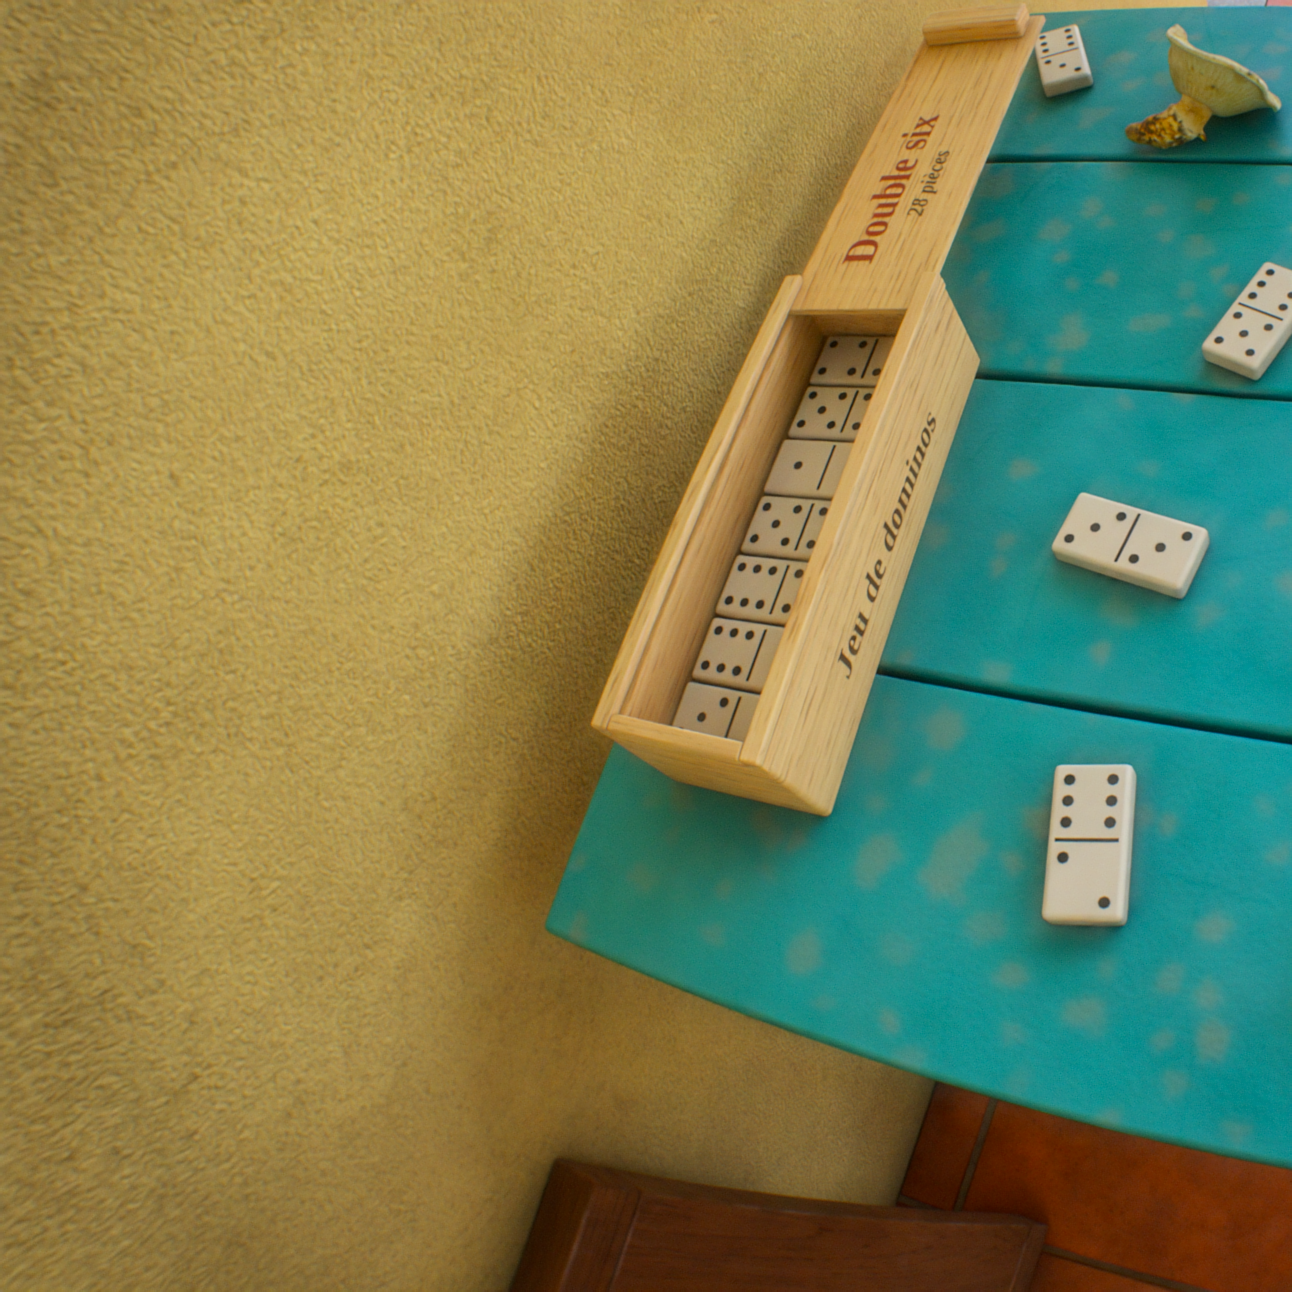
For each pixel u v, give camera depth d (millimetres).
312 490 305
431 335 344
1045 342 435
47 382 222
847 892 337
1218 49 509
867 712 369
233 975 281
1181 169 468
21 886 227
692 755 325
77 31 218
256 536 286
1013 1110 795
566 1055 434
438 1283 358
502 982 397
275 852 296
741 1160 570
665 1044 502
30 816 228
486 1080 387
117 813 247
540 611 411
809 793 339
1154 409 404
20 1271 239
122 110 228
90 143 223
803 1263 513
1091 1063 291
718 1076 547
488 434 376
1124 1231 724
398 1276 340
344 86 289
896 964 321
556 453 411
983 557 390
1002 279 459
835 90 551
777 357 409
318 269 295
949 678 369
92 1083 245
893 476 378
